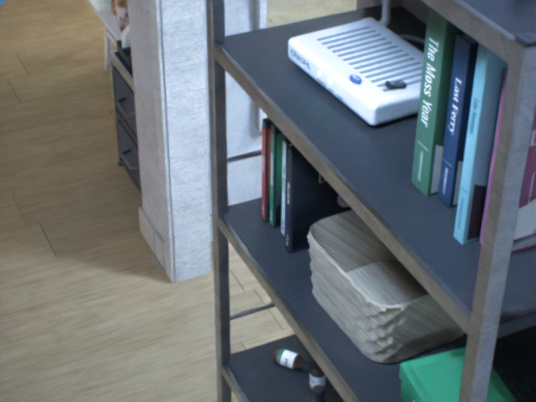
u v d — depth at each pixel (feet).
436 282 3.382
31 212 11.130
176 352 9.426
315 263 4.594
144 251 10.604
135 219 11.041
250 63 4.578
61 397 8.973
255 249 5.030
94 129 12.486
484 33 2.809
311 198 4.876
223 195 5.197
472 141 3.333
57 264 10.427
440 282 3.381
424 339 4.412
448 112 3.568
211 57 4.765
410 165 3.936
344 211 5.012
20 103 12.968
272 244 5.062
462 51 3.402
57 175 11.696
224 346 5.750
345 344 4.501
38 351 9.426
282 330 9.669
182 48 8.877
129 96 10.807
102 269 10.368
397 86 4.142
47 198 11.338
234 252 10.599
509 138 2.814
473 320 3.212
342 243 4.774
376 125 4.166
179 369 9.253
